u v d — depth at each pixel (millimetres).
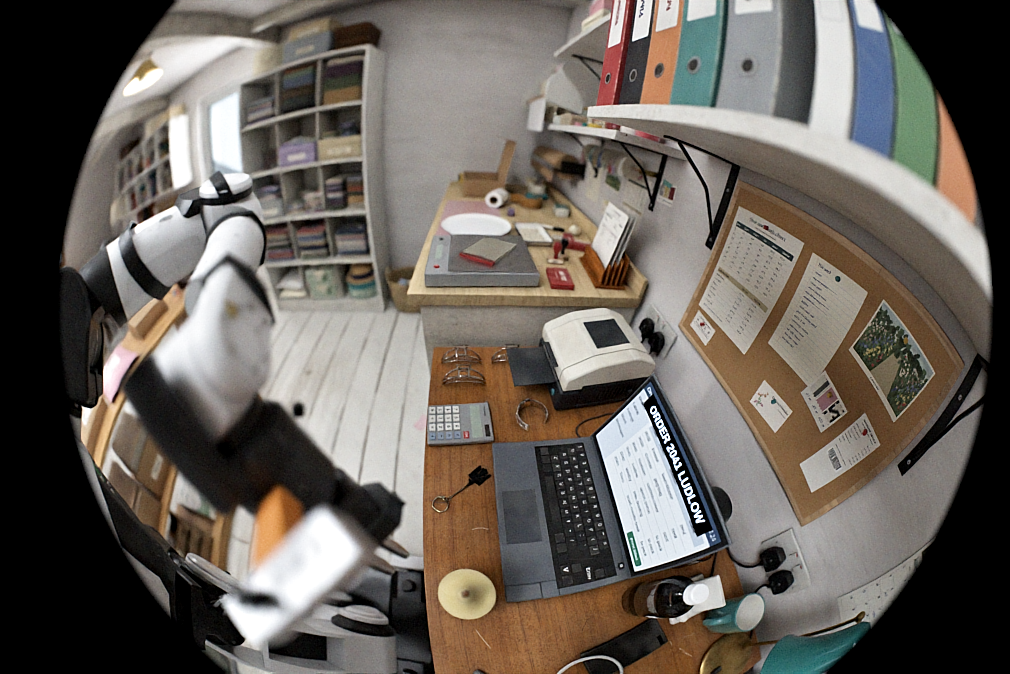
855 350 212
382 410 1335
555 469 507
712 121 182
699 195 566
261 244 220
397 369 1575
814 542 187
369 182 1451
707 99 189
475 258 742
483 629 254
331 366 1490
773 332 377
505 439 568
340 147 1254
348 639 195
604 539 394
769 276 384
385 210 1853
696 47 176
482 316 763
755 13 91
